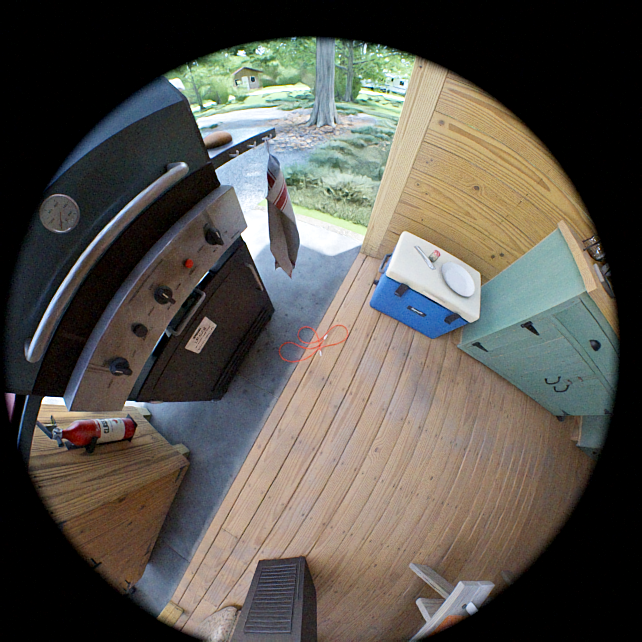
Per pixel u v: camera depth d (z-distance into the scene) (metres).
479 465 0.832
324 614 0.552
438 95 0.262
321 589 0.631
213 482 0.848
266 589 0.484
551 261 0.398
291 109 3.470
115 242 0.206
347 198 1.403
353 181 1.514
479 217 0.604
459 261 0.791
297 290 1.198
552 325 0.431
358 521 0.782
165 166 0.203
